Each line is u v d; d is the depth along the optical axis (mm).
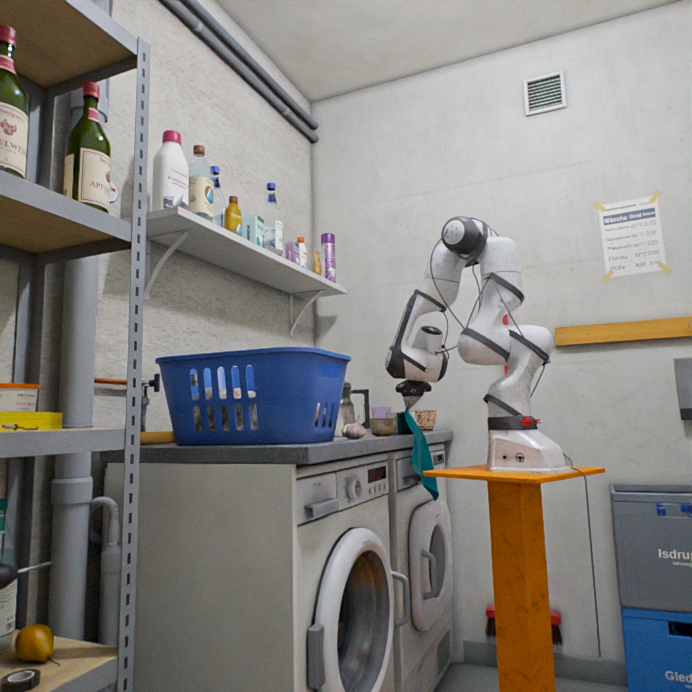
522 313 2279
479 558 2232
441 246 1663
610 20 2279
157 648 1271
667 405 2035
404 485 1824
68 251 1291
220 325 1989
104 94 1456
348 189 2672
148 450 1350
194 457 1294
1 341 1250
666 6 2201
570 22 2285
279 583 1169
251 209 2235
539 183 2315
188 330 1829
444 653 2101
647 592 1739
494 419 1479
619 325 2103
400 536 1763
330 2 2142
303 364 1289
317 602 1301
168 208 1511
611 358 2128
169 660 1254
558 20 2271
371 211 2609
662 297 2084
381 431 1717
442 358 1673
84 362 1336
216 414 1346
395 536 1746
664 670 1699
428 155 2528
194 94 1958
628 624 1751
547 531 2144
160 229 1614
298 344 2500
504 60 2439
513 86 2409
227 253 1857
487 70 2465
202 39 2027
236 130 2182
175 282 1791
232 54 2126
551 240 2268
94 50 1261
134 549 1109
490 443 1480
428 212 2495
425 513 1889
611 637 2018
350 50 2422
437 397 2378
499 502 1458
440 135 2517
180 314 1800
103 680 1022
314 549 1289
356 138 2688
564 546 2115
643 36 2222
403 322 1667
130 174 1649
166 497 1312
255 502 1215
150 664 1273
